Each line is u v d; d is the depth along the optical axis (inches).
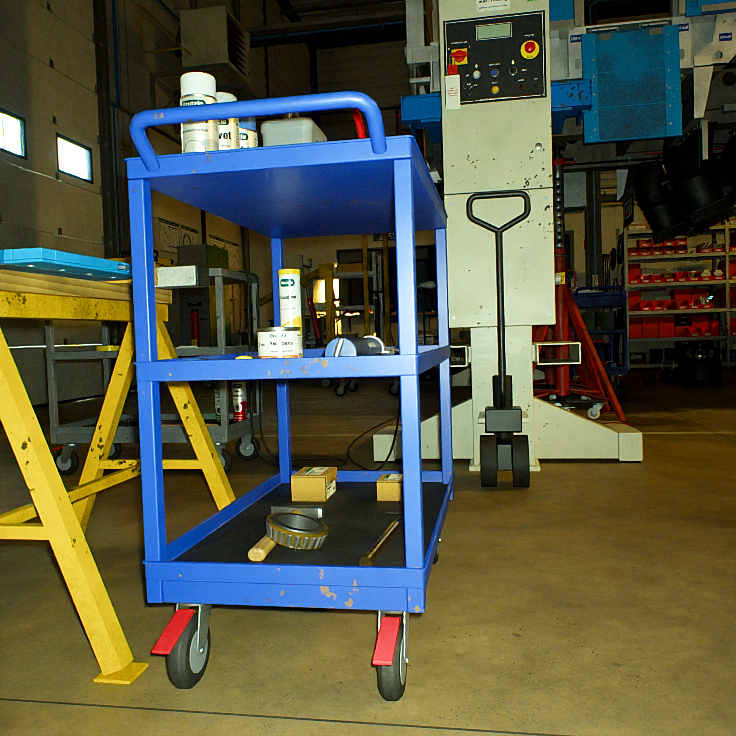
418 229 74.08
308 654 53.39
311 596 46.38
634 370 382.84
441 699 46.22
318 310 379.42
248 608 62.88
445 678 49.00
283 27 408.48
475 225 111.12
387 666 44.32
